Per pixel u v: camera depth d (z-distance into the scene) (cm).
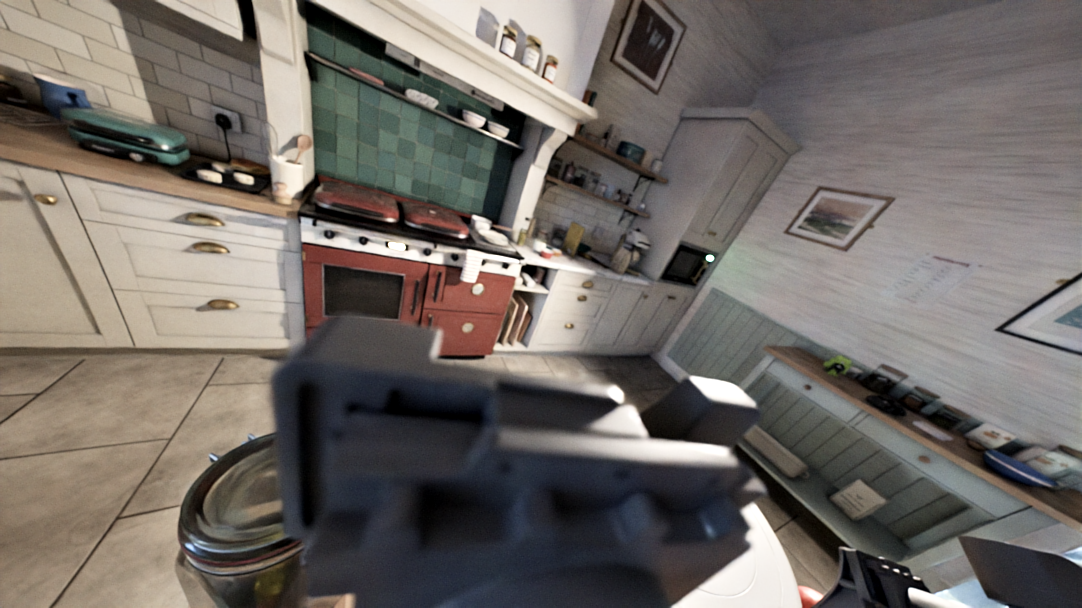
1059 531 147.9
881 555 162.3
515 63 131.2
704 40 217.4
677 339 311.2
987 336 162.9
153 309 130.0
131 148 113.6
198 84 137.9
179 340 139.2
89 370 132.8
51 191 103.2
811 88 230.2
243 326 146.7
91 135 108.9
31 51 122.0
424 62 129.6
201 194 113.1
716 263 278.2
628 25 191.6
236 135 150.2
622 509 5.1
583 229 220.5
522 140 199.0
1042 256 153.6
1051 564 30.7
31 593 83.6
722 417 7.5
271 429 133.8
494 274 181.6
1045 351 151.5
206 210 118.9
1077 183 149.5
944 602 34.4
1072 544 146.0
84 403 121.9
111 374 133.9
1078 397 145.8
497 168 206.7
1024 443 153.5
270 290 141.9
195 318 137.4
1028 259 156.1
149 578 89.5
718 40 221.7
